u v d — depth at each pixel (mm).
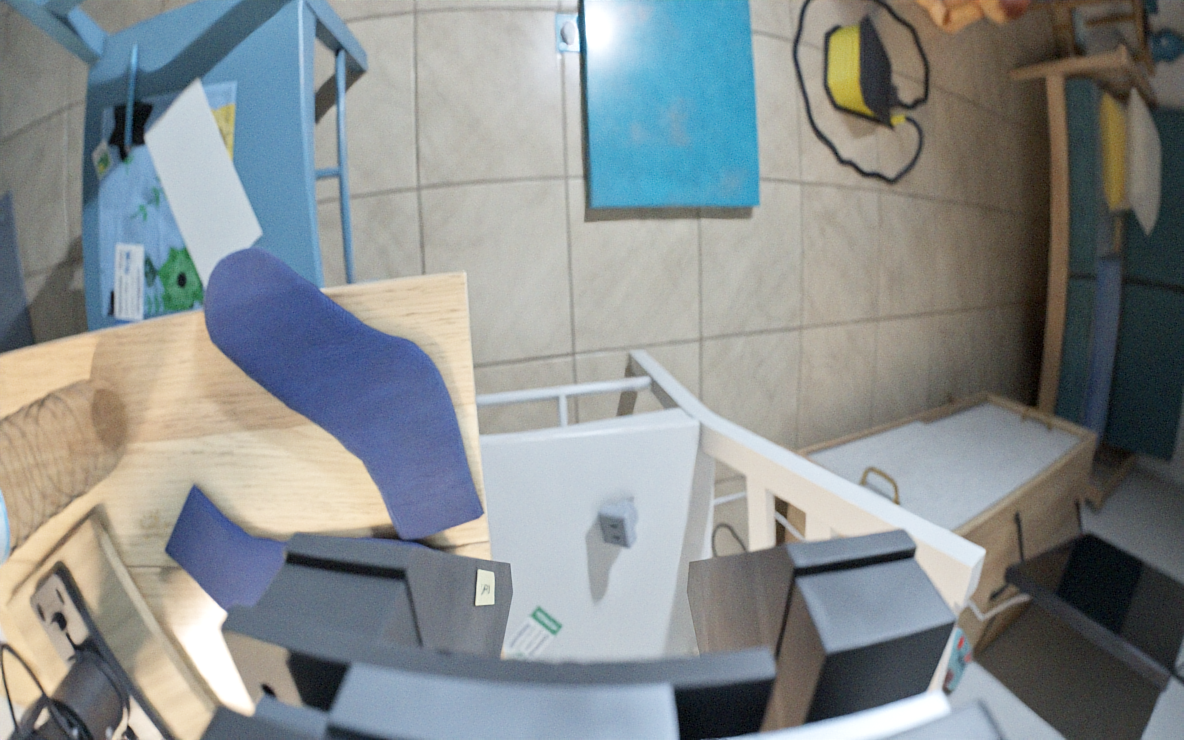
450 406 309
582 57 1003
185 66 432
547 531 664
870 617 59
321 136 885
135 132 422
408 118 930
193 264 479
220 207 478
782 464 546
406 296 295
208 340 261
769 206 1183
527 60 974
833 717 60
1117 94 1129
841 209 1246
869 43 1062
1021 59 1423
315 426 291
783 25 1112
